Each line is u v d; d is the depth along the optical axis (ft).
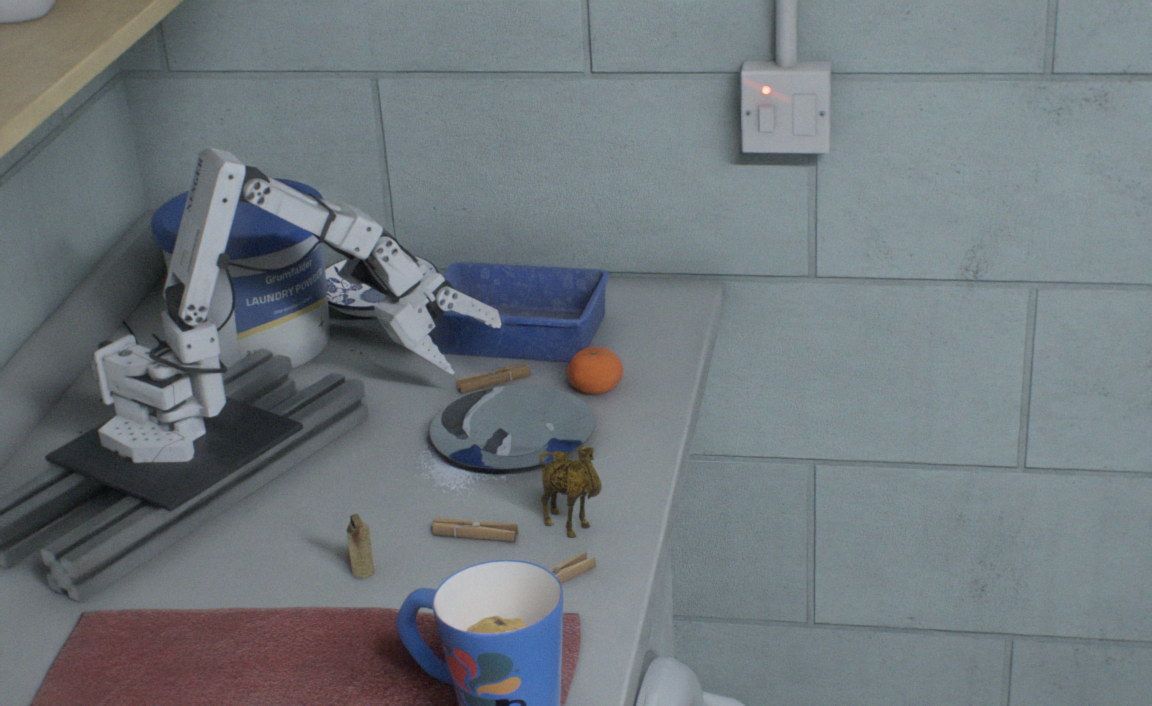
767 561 6.917
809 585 6.938
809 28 5.889
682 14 5.938
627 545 4.965
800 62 5.921
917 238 6.178
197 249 5.020
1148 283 6.115
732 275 6.362
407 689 4.462
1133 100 5.823
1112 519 6.576
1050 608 6.804
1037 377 6.353
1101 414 6.380
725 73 6.011
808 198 6.175
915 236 6.175
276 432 5.308
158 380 5.178
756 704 7.257
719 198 6.230
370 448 5.496
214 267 5.054
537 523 5.085
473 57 6.134
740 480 6.763
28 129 4.053
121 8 4.664
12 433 5.568
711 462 6.747
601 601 4.747
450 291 5.494
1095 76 5.807
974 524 6.684
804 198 6.177
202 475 5.121
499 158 6.297
